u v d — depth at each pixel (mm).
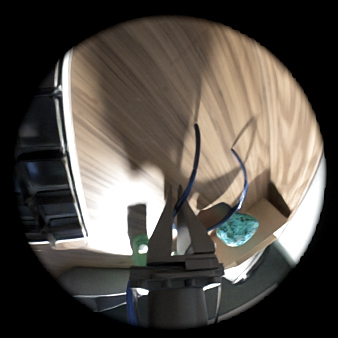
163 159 146
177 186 184
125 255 255
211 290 1223
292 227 372
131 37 75
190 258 107
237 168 213
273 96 135
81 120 95
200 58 98
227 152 180
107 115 100
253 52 107
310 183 176
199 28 83
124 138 116
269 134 192
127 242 226
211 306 1140
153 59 88
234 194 268
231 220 303
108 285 231
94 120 99
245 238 282
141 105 105
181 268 108
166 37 82
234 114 145
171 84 104
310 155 139
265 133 187
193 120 131
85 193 135
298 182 199
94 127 102
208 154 168
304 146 141
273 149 207
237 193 270
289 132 151
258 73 123
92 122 99
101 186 137
